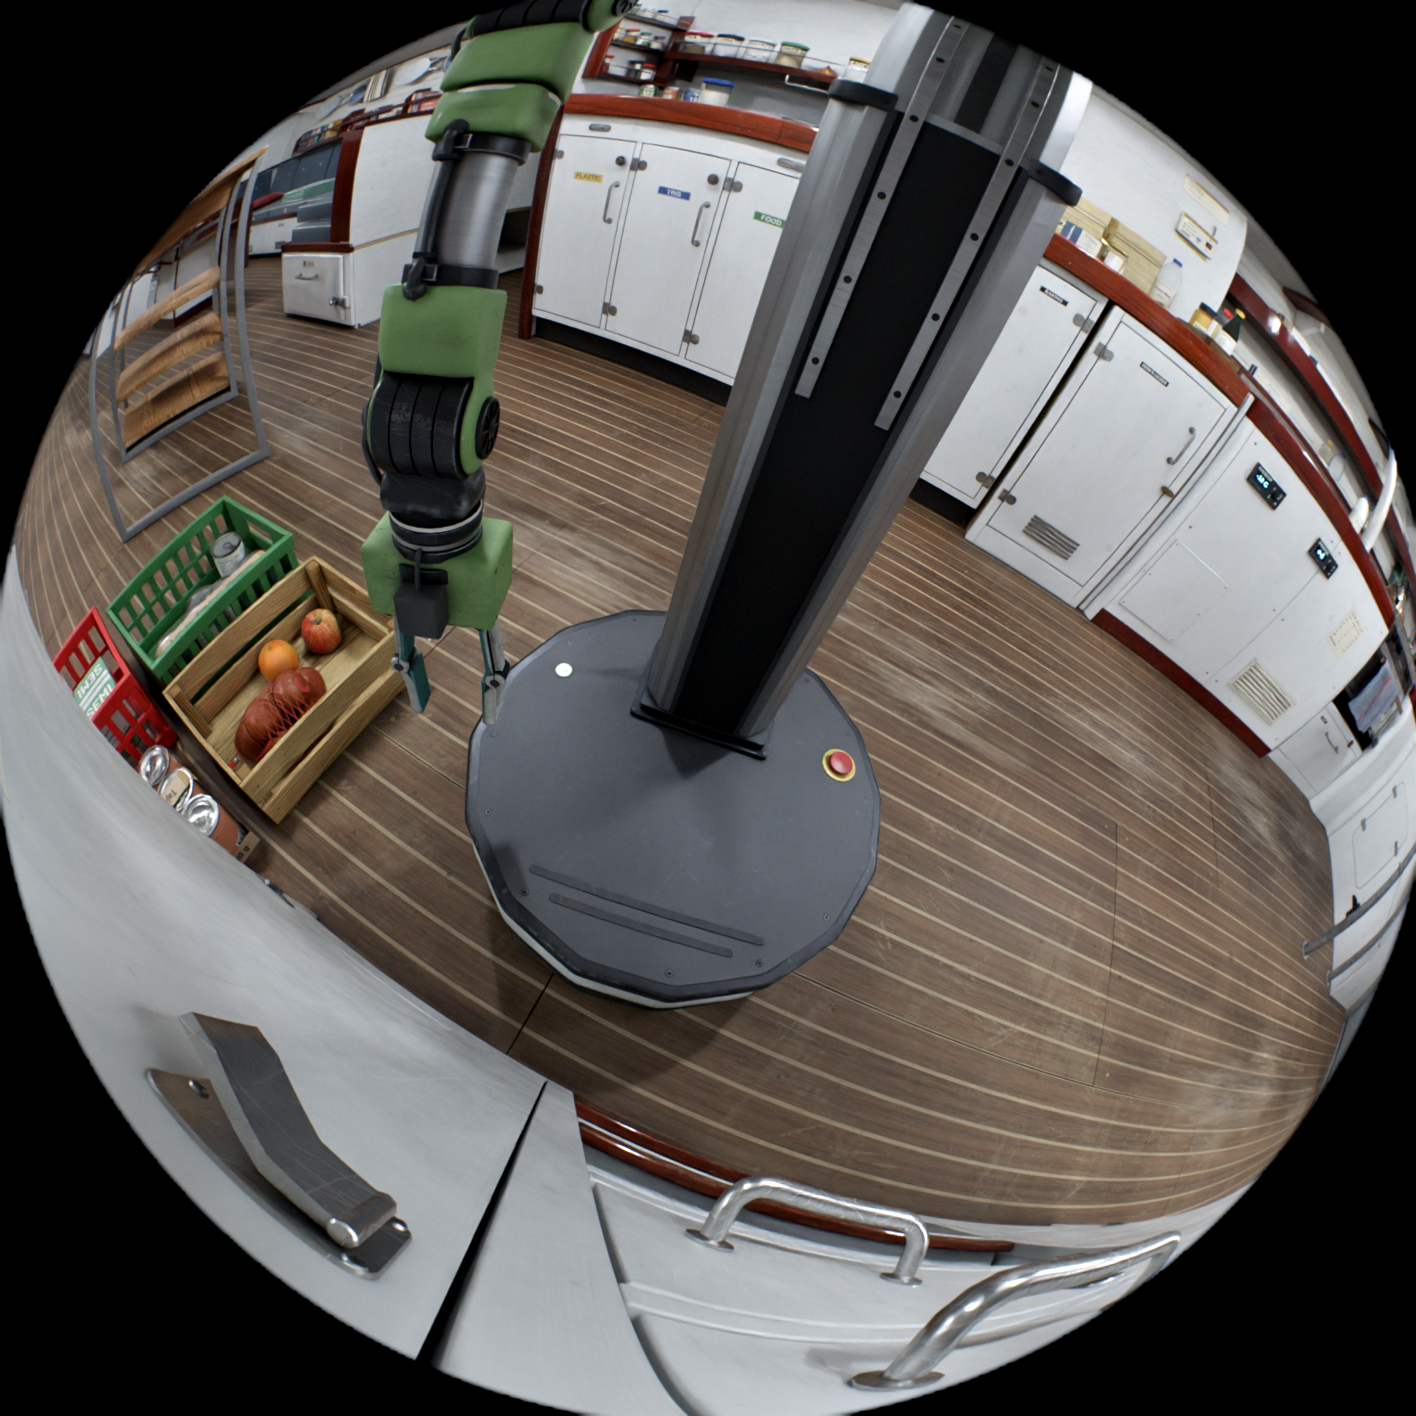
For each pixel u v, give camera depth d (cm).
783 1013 76.9
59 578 72.9
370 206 125.6
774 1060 72.5
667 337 160.4
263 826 70.3
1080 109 13.0
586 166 121.8
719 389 172.6
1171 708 152.1
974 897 95.8
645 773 65.3
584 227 139.0
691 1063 69.9
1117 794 121.7
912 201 23.3
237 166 31.9
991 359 126.5
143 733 62.4
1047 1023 83.9
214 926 17.6
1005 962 89.5
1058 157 18.0
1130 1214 58.3
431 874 75.3
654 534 128.6
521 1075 47.0
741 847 63.0
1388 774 111.4
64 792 9.6
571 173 124.7
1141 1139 70.5
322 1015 19.3
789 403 36.1
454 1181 10.9
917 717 117.3
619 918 55.0
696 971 53.9
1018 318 114.9
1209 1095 76.9
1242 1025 89.7
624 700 70.1
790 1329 8.1
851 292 28.7
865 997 81.0
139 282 129.0
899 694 119.6
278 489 108.6
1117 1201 61.2
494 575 34.9
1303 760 152.0
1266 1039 87.5
